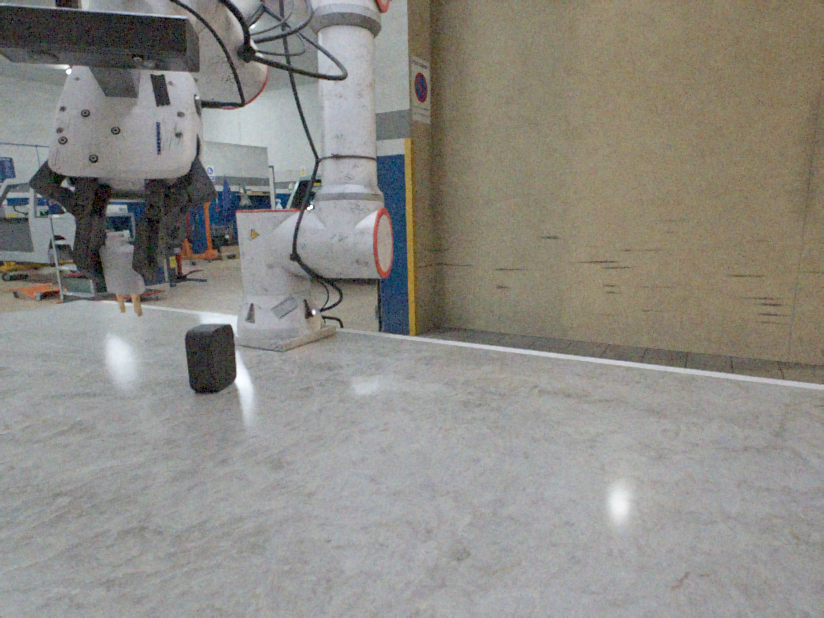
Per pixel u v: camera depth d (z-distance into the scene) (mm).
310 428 558
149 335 989
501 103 3819
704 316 3432
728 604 304
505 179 3910
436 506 409
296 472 467
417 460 483
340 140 821
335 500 421
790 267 3157
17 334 1025
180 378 734
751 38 3044
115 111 389
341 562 348
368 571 339
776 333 3255
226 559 354
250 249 863
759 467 455
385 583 328
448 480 447
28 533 388
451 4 3863
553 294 3894
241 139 14926
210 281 7509
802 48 2942
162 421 587
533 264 3926
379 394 653
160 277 6813
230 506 416
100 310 1250
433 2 3926
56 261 6173
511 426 550
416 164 3953
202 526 391
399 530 380
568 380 685
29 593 327
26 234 8141
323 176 848
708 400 607
